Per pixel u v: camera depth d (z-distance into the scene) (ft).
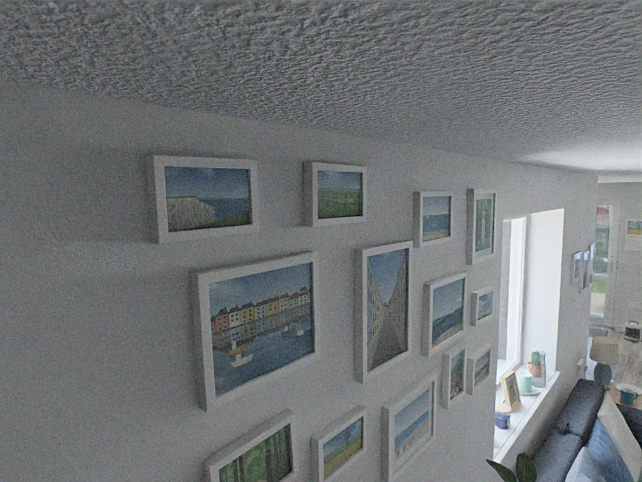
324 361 2.678
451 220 3.833
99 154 1.573
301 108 1.851
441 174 3.773
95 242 1.583
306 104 1.771
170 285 1.831
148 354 1.773
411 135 2.767
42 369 1.473
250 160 2.031
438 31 0.987
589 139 3.086
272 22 0.922
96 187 1.572
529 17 0.910
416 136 2.819
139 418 1.760
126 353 1.701
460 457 4.605
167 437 1.865
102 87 1.433
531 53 1.150
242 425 2.194
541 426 7.587
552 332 8.105
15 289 1.397
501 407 6.278
